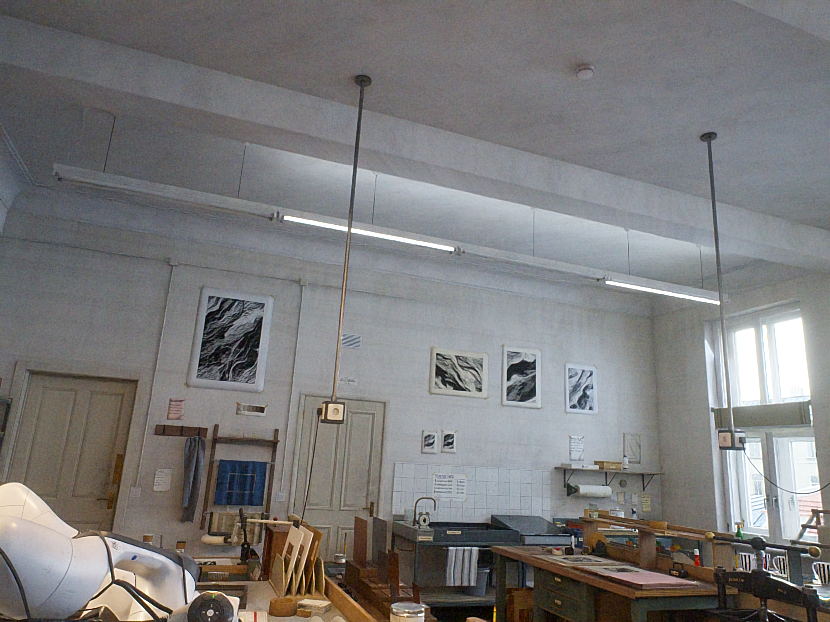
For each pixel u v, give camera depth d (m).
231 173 5.223
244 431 5.911
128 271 5.986
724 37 3.290
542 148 4.531
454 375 7.023
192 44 3.591
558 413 7.424
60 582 0.787
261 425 6.121
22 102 4.310
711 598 3.449
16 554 0.744
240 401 6.098
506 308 7.487
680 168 4.710
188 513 5.698
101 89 3.583
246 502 5.831
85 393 5.753
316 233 6.511
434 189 5.309
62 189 5.722
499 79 3.754
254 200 5.753
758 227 5.354
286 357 6.365
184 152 4.901
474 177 4.412
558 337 7.673
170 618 0.946
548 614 4.287
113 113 4.346
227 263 6.358
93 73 3.542
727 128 4.139
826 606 3.116
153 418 5.775
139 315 5.933
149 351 5.894
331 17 3.307
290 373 6.343
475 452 6.908
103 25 3.472
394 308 6.939
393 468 6.519
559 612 3.893
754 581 3.068
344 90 3.956
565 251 6.626
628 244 5.872
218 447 5.928
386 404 6.637
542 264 5.412
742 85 3.681
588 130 4.258
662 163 4.650
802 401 6.131
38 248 5.740
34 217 5.787
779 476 6.375
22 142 4.888
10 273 5.609
